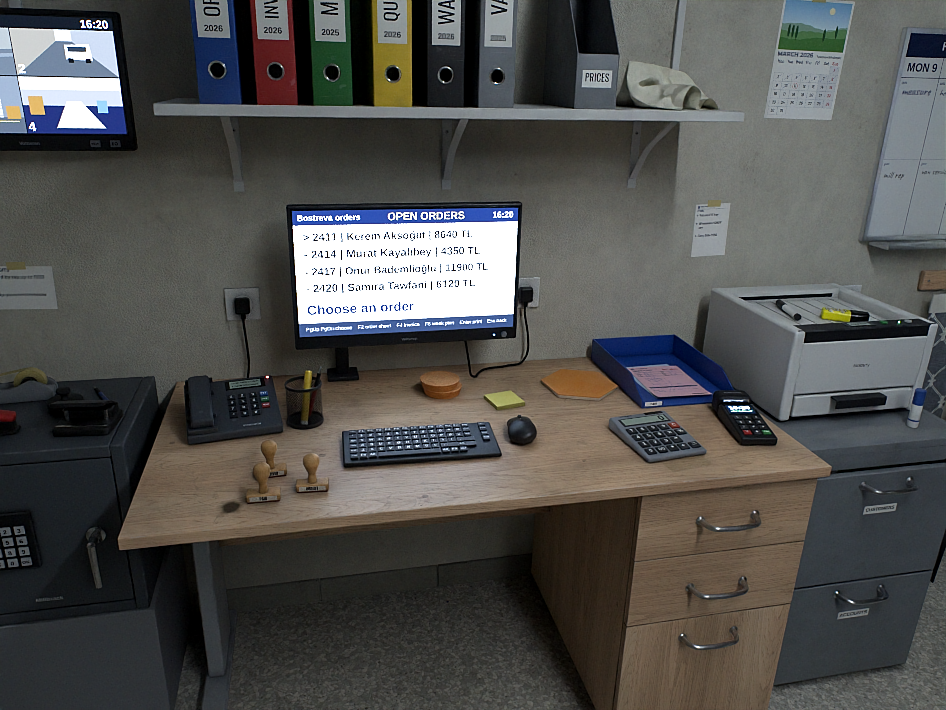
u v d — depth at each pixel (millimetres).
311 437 1621
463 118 1529
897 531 1804
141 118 1670
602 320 2105
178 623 1942
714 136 1983
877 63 2010
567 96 1638
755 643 1719
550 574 2127
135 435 1638
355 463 1498
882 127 2078
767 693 1790
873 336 1777
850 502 1736
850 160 2097
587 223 1991
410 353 2012
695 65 1903
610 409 1794
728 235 2096
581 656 1906
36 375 1715
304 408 1638
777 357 1795
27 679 1670
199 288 1830
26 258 1720
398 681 1935
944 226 2226
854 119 2054
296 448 1573
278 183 1783
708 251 2099
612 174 1958
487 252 1780
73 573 1611
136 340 1841
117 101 1580
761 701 1795
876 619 1901
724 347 2023
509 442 1620
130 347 1844
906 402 1868
